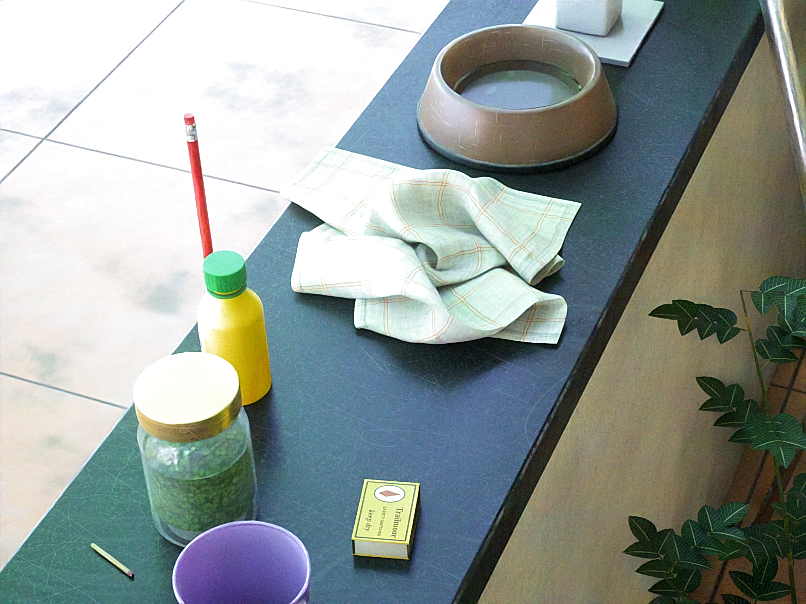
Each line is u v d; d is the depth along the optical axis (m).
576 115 1.381
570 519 1.442
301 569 0.946
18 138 3.287
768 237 2.166
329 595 1.054
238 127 3.286
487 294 1.250
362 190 1.372
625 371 1.516
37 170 3.202
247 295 1.148
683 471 1.955
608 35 1.534
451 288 1.266
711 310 1.479
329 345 1.234
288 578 0.966
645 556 1.423
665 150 1.404
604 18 1.518
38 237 3.042
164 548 1.089
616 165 1.391
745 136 1.827
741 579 1.506
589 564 1.563
